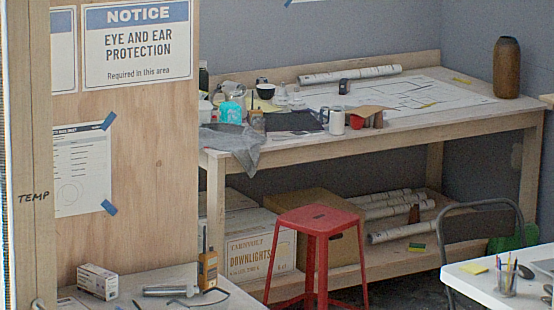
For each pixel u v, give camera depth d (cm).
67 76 389.5
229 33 665.0
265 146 581.2
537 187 672.4
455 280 490.0
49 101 231.8
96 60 392.9
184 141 415.2
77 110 394.2
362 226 631.2
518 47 660.8
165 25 401.4
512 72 661.4
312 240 598.6
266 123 614.0
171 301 391.7
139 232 415.4
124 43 396.1
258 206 643.9
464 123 637.5
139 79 401.6
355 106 646.0
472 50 709.4
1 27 226.8
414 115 634.3
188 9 403.9
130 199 410.8
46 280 240.3
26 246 236.4
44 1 226.7
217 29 661.0
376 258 642.4
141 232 415.7
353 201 707.5
